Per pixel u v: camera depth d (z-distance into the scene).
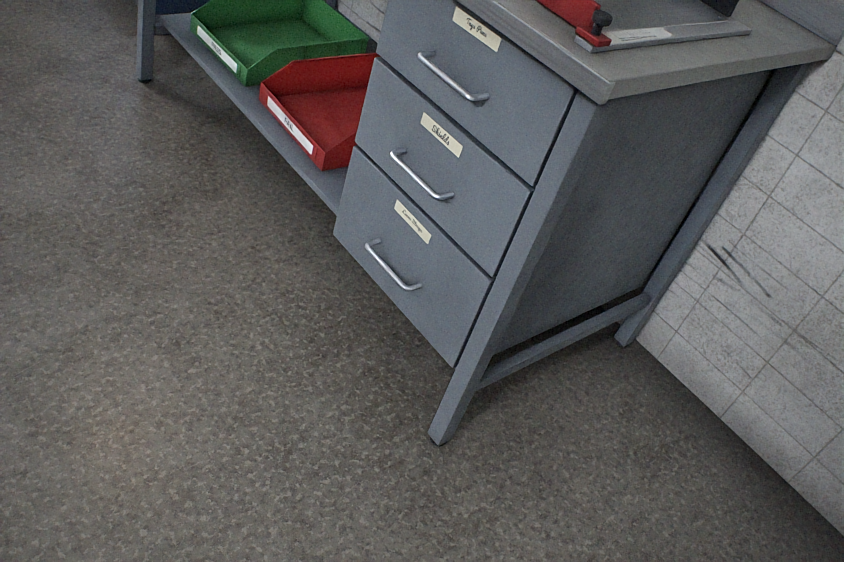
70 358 1.515
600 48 1.033
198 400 1.524
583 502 1.584
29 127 2.018
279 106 1.930
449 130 1.285
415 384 1.706
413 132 1.360
